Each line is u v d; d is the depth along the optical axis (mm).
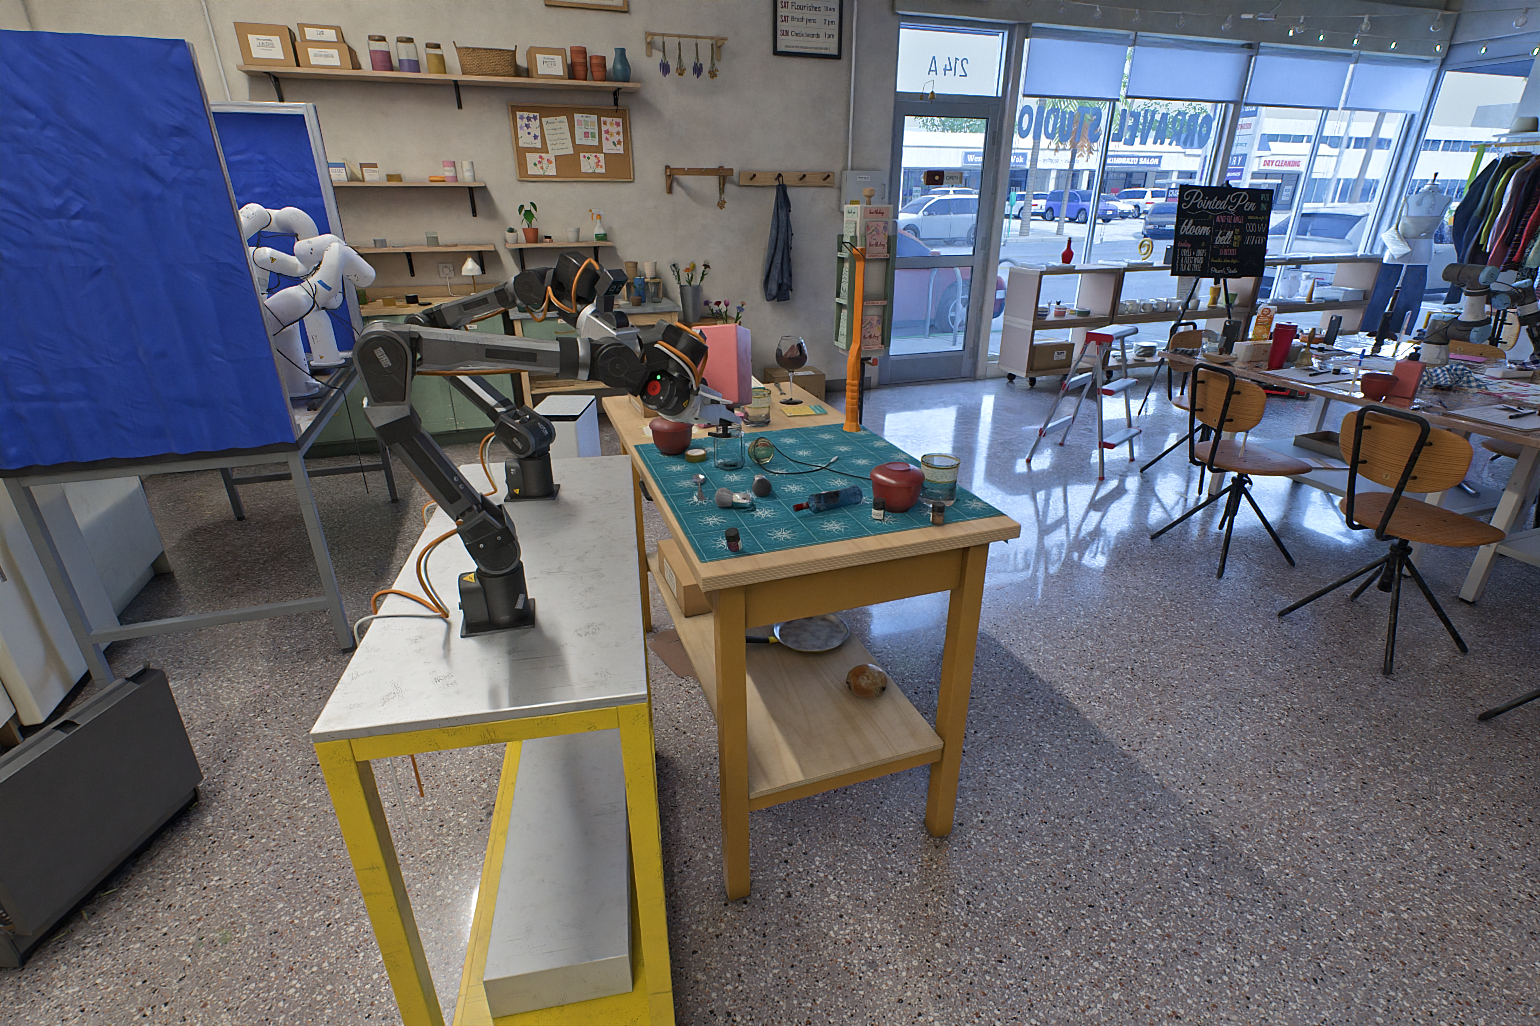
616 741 1775
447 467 944
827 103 5073
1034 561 3193
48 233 1856
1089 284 6136
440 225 4579
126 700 1650
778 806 1915
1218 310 6356
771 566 1303
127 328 1991
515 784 1647
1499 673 2446
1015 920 1614
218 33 3905
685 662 2500
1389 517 2326
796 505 1483
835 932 1588
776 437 1987
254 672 2452
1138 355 6561
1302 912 1632
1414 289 7000
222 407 2130
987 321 6165
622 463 1687
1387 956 1538
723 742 1477
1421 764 2056
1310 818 1878
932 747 1694
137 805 1695
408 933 1002
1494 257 6137
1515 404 2683
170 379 2058
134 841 1747
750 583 1301
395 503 3792
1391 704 2298
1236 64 6037
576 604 1107
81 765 1559
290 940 1571
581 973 1273
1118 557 3228
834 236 5447
